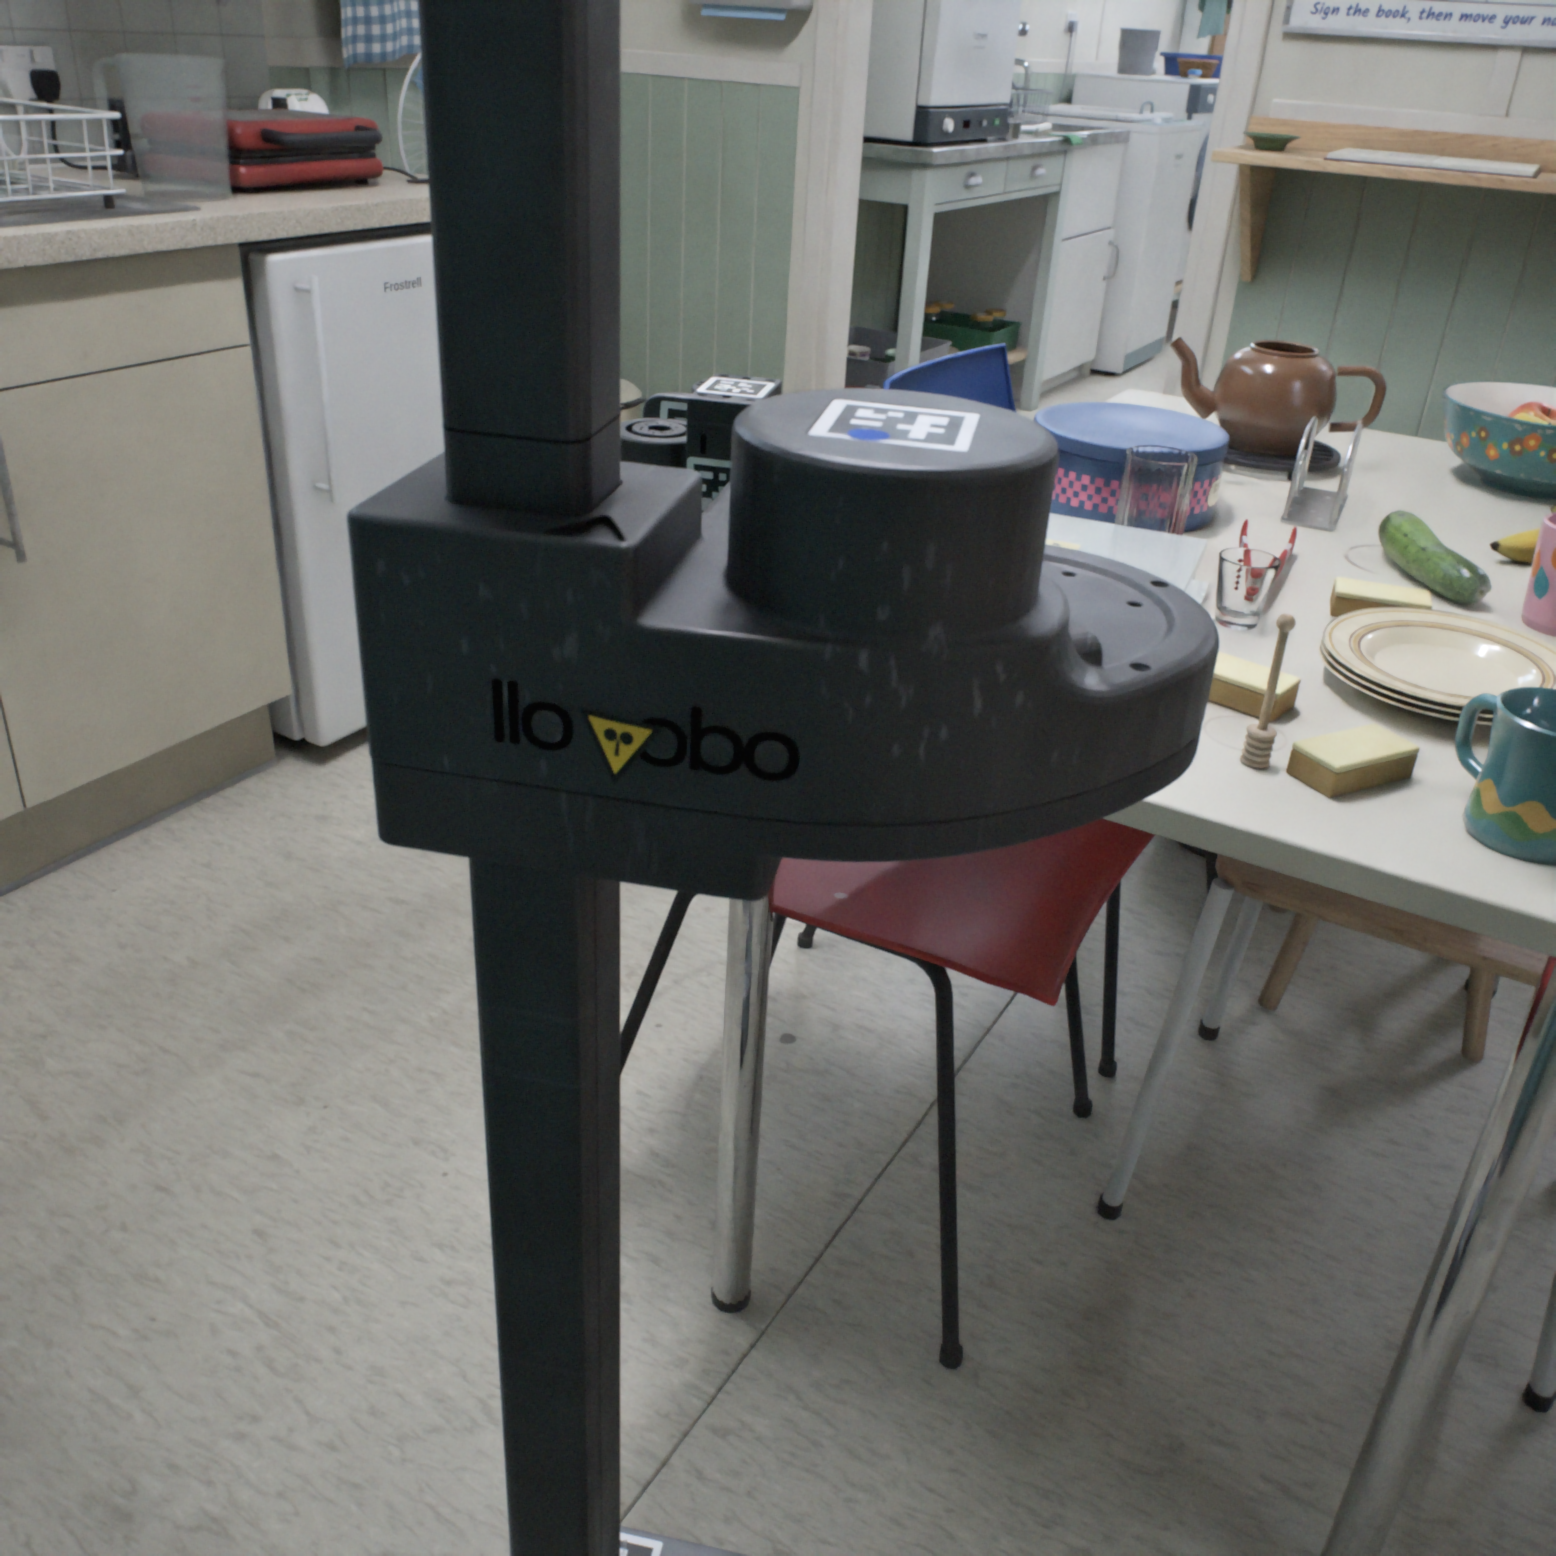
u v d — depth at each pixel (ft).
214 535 6.903
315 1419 4.323
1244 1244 5.167
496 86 1.025
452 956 6.455
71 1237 4.894
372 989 6.208
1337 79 8.420
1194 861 7.578
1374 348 8.866
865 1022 6.196
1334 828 2.966
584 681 1.172
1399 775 3.163
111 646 6.574
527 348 1.109
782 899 4.218
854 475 1.073
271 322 6.798
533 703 1.191
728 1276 4.685
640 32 10.582
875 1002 6.327
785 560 1.131
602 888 1.393
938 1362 4.635
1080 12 19.129
